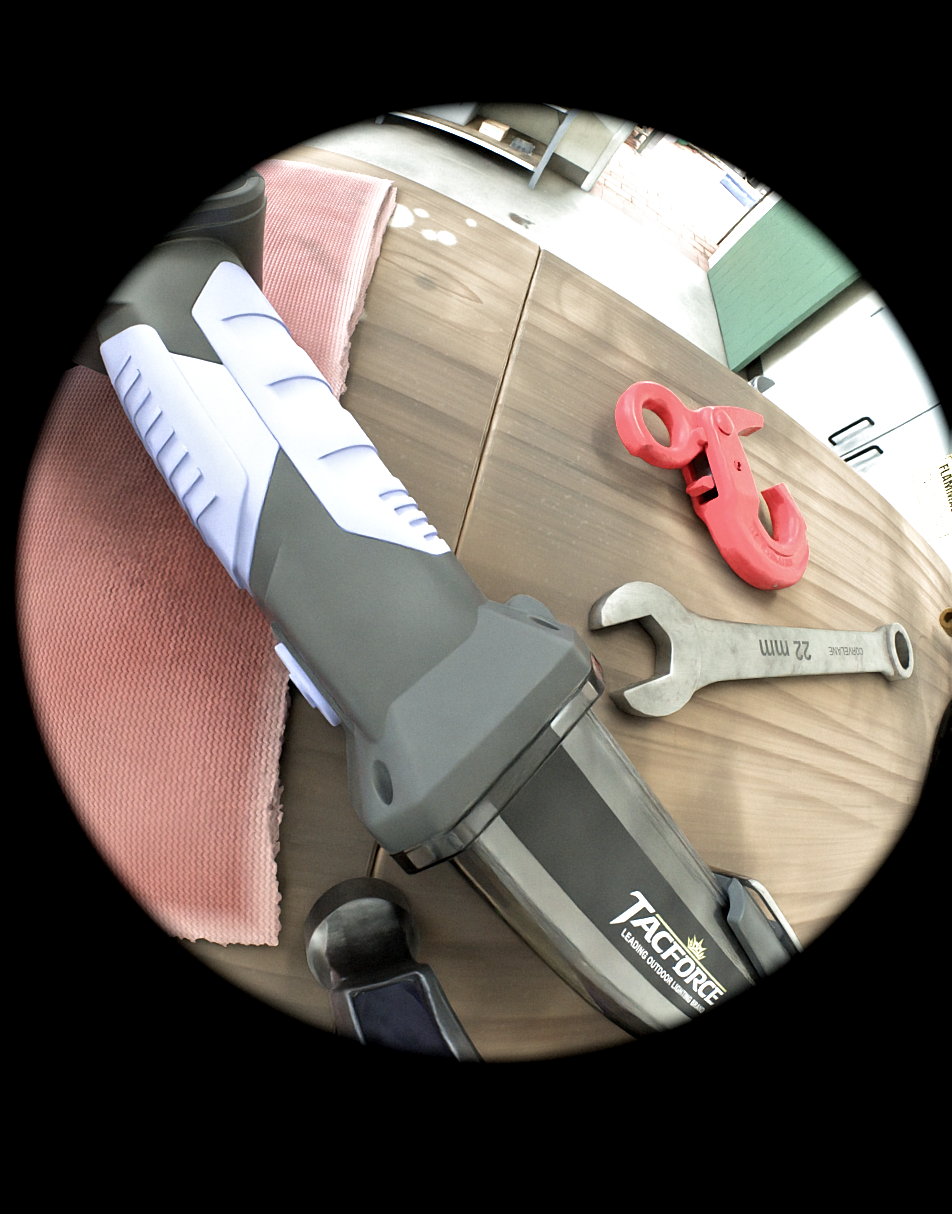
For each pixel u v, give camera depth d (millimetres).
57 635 85
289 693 106
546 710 81
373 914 86
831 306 1698
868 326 1048
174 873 81
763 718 174
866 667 207
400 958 75
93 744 83
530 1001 105
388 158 1557
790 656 180
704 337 2095
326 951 76
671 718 153
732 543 176
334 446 84
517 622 90
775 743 173
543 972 109
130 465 102
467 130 1682
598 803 89
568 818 85
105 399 103
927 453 829
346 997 56
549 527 156
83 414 99
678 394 217
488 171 1808
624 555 167
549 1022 105
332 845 100
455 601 87
